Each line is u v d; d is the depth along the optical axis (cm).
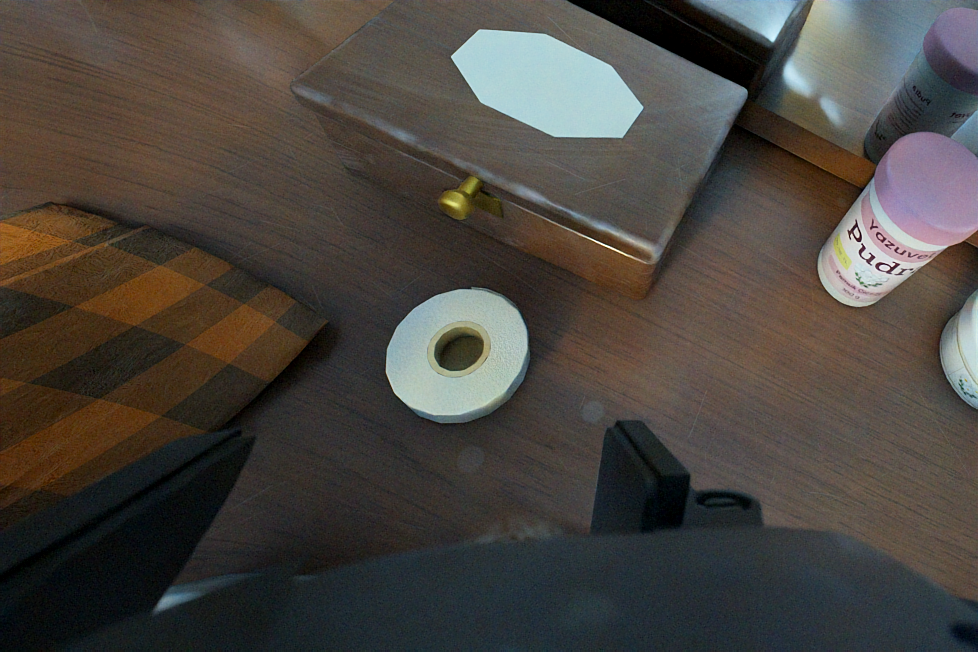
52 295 27.1
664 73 33.9
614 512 11.4
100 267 27.7
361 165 31.6
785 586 5.5
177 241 28.6
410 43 29.9
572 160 29.2
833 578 5.8
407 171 30.2
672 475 10.1
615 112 31.4
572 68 32.1
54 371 26.1
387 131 27.4
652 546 6.3
